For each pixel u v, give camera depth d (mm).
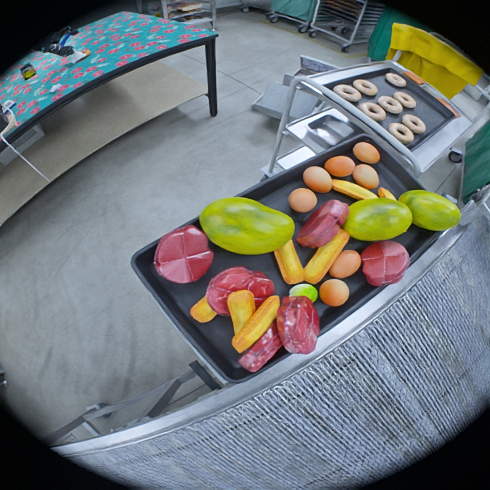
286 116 904
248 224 364
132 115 1293
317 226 386
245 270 380
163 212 1364
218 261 431
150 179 1421
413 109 745
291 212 462
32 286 1199
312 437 324
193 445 312
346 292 375
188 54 1851
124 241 1308
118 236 1314
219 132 1538
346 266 395
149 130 1532
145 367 1121
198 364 865
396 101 708
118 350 1138
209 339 391
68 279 1229
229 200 377
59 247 1278
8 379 986
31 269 1228
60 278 1227
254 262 433
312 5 1622
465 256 432
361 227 388
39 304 1172
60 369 1068
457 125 756
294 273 408
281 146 1523
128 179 1417
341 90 702
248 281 369
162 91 1362
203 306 386
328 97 712
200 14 2179
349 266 394
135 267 387
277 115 1407
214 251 436
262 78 1741
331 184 451
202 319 386
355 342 380
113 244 1300
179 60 1813
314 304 416
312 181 445
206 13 2203
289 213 461
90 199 1372
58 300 1190
